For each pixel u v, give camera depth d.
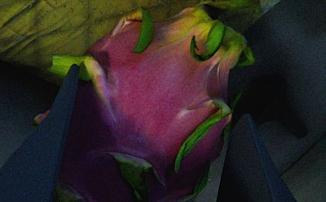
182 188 0.174
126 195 0.164
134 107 0.158
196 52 0.164
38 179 0.118
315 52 0.391
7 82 0.241
